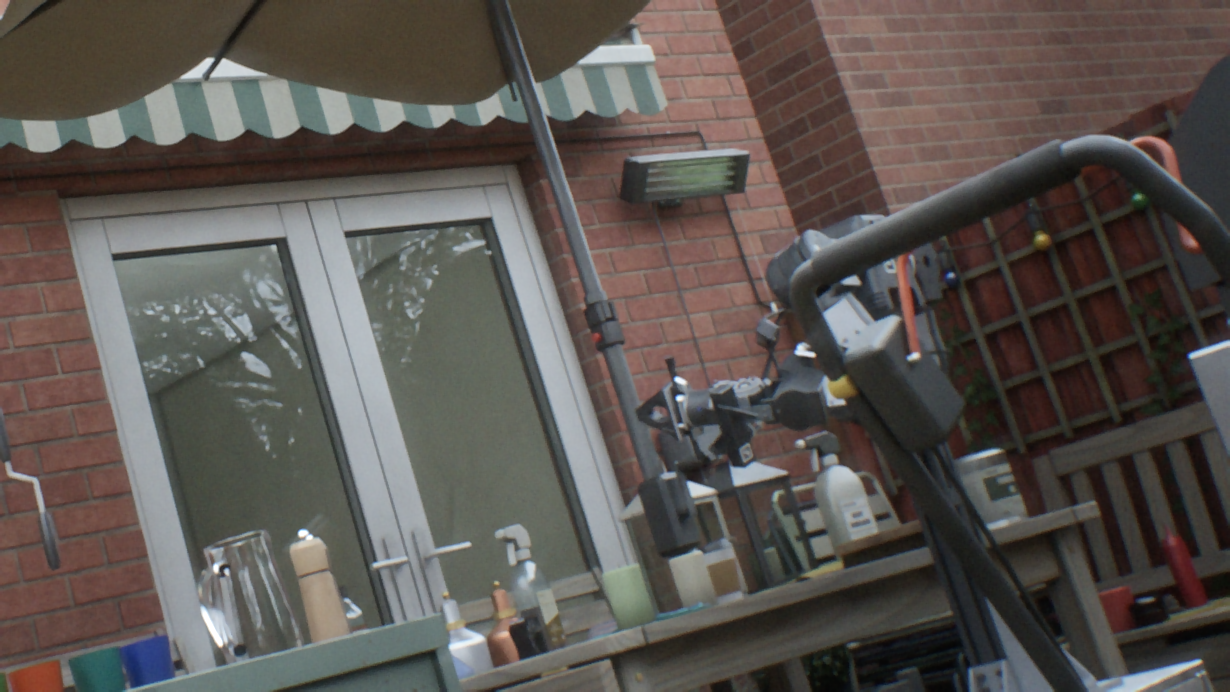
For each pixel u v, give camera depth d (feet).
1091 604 12.094
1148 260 17.491
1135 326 17.549
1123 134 17.658
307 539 9.225
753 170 21.201
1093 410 18.015
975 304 18.908
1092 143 4.752
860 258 5.264
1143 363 17.610
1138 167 4.702
